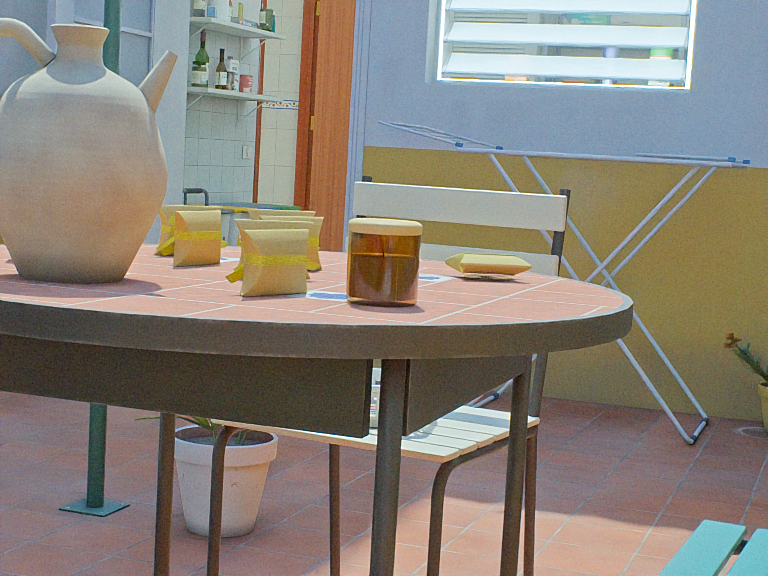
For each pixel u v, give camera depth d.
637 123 4.877
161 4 5.409
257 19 8.007
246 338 1.110
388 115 5.195
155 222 5.517
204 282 1.399
